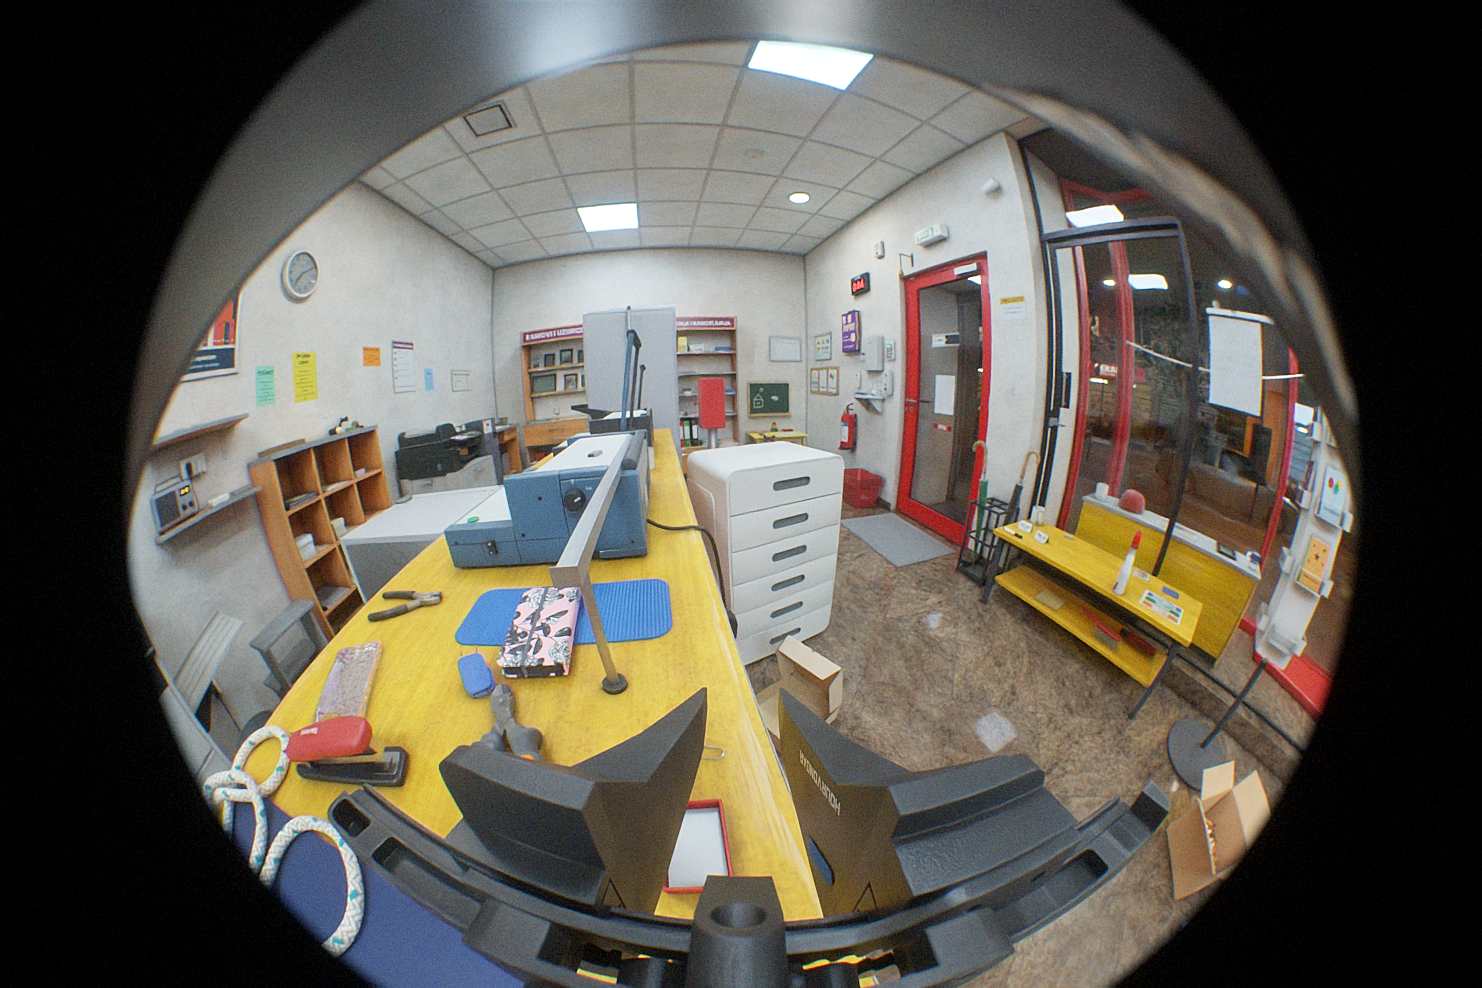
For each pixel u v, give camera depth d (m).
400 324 1.714
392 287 1.497
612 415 1.318
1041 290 1.343
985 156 1.210
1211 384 0.497
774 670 1.365
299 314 0.667
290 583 0.675
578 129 1.272
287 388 0.704
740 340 4.311
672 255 3.770
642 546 0.507
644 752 0.061
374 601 0.318
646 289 3.837
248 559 0.429
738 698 0.265
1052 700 0.905
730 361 4.352
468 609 0.351
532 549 0.463
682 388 4.180
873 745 0.953
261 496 0.534
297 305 0.629
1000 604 1.607
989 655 1.262
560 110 1.041
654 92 1.076
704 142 1.661
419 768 0.135
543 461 1.247
